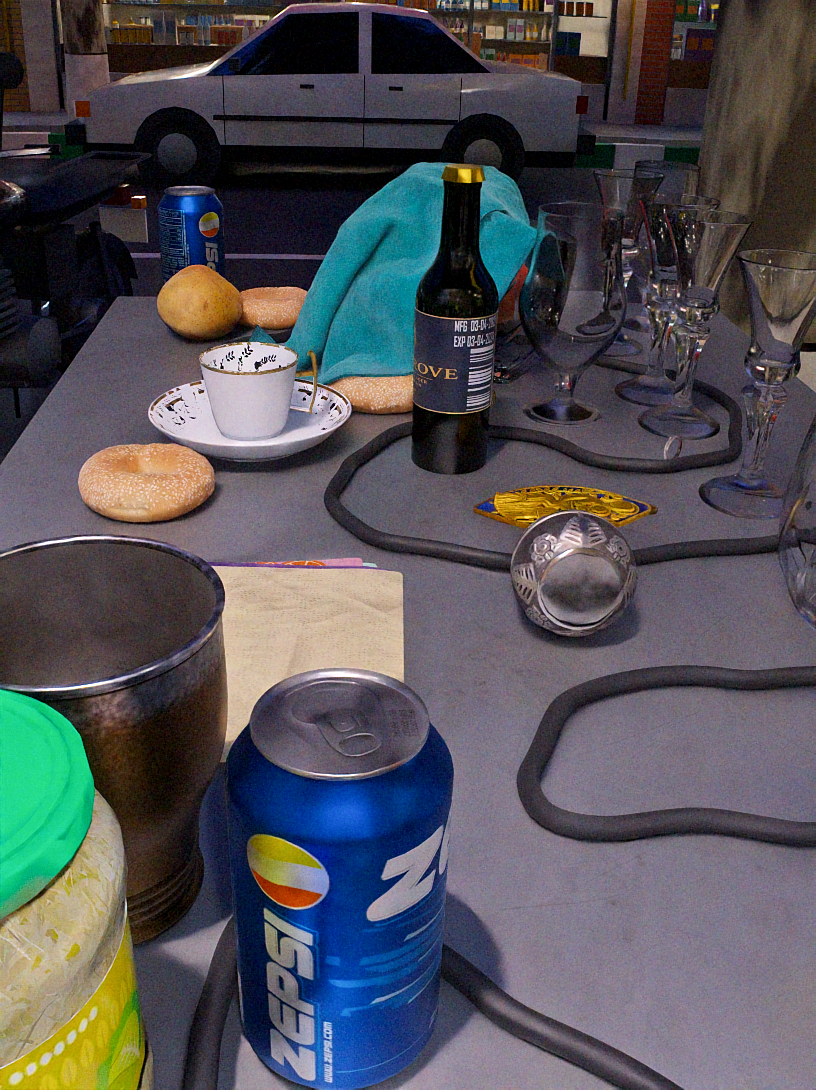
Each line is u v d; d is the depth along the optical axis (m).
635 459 0.746
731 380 0.940
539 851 0.414
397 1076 0.325
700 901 0.393
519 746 0.473
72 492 0.693
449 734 0.479
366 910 0.278
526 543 0.536
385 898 0.279
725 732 0.485
